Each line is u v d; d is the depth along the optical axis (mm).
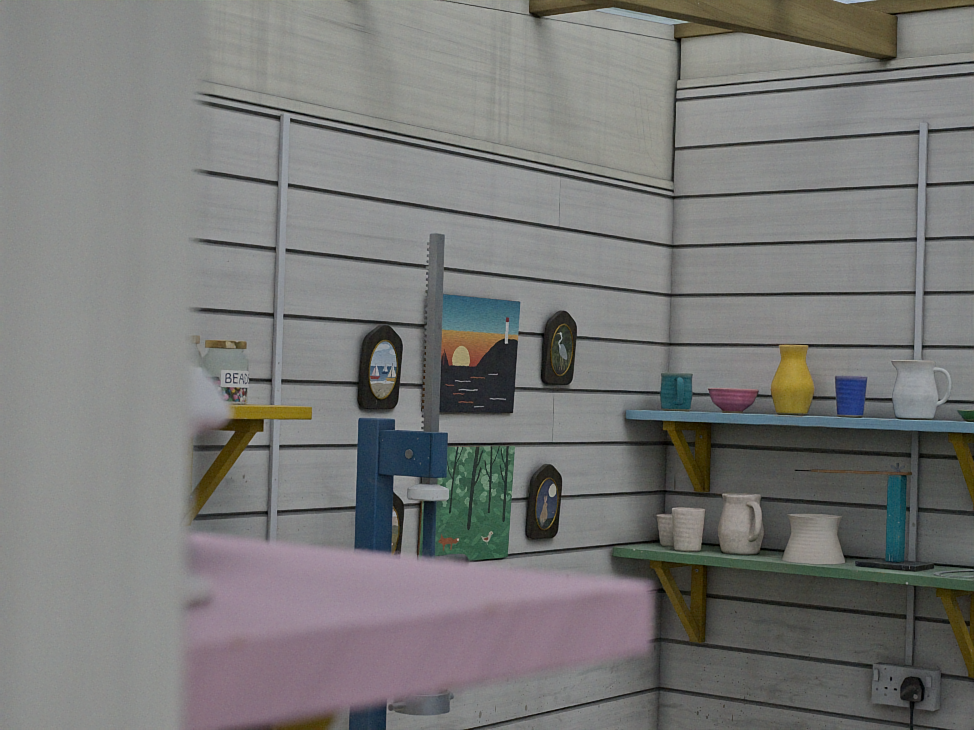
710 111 4187
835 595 3948
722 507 4135
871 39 3804
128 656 304
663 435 4225
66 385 293
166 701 311
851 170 3955
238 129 3079
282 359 3177
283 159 3156
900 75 3887
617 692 4082
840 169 3972
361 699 430
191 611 437
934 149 3833
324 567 552
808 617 3988
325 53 3269
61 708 293
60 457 292
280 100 3161
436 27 3528
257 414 2820
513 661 480
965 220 3784
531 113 3791
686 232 4218
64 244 292
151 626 308
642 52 4142
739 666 4094
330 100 3282
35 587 288
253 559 570
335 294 3287
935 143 3832
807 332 4011
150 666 308
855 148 3950
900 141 3883
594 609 511
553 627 495
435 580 525
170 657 312
